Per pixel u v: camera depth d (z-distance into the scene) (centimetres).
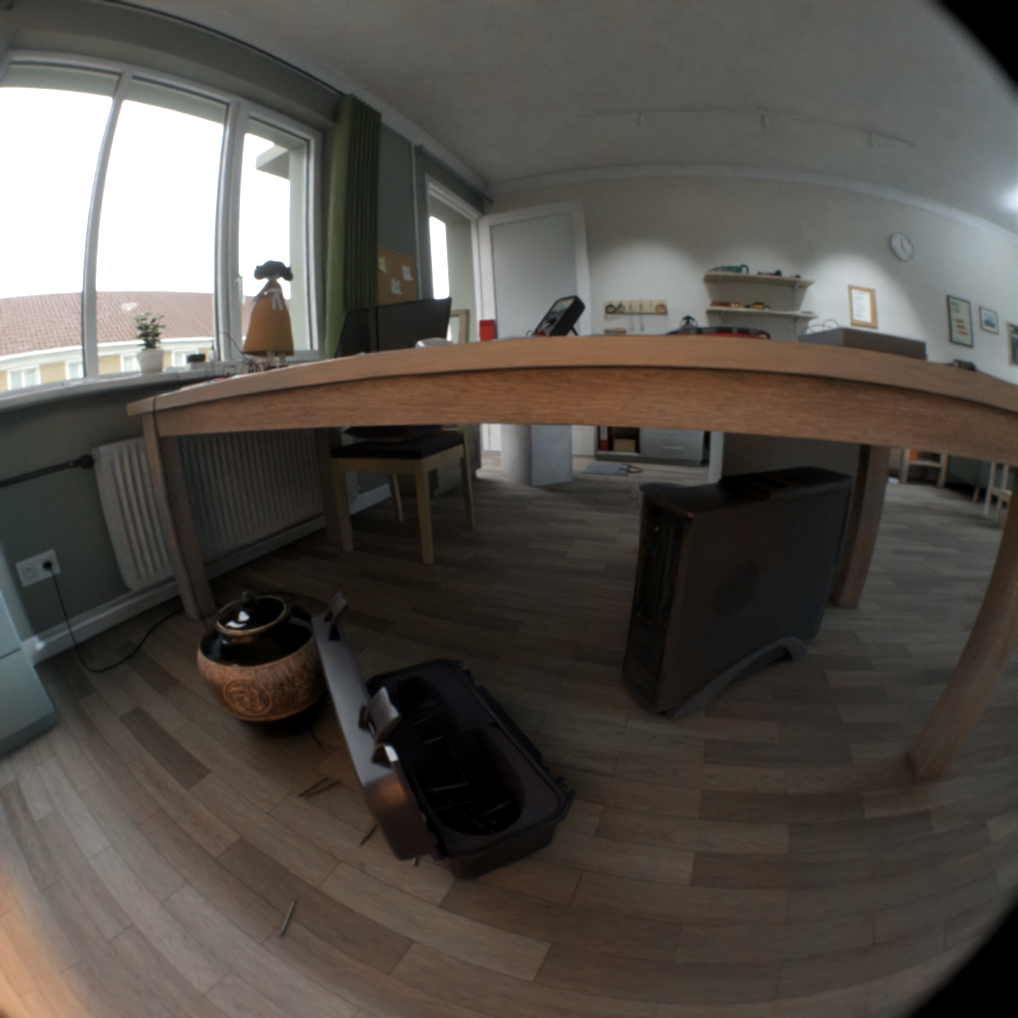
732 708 75.2
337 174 179.9
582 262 323.4
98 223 100.5
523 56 153.0
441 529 206.4
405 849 39.1
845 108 107.6
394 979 29.9
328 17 108.3
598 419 54.6
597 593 135.2
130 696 84.5
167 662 101.4
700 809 53.0
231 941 31.7
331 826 57.3
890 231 189.8
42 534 95.0
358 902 42.8
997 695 36.3
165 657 103.7
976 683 28.8
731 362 40.9
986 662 27.6
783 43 80.8
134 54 70.9
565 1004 24.3
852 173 179.0
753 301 283.1
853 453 102.3
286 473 178.0
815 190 217.1
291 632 76.7
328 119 174.7
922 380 28.7
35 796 44.1
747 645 79.1
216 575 160.2
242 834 52.8
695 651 74.5
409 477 265.8
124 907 30.5
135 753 66.2
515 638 114.6
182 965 24.4
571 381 54.8
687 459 313.8
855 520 96.5
